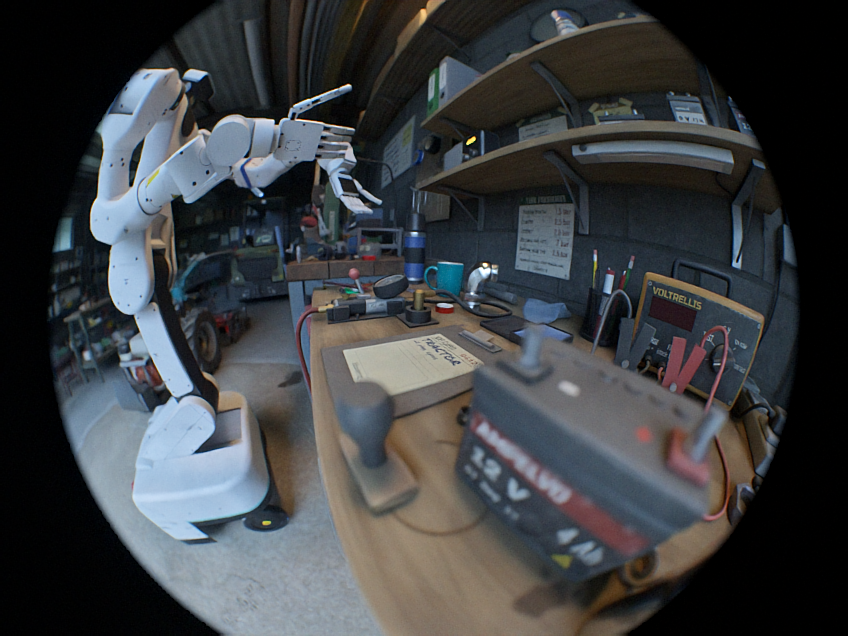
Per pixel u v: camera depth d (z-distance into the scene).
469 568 0.052
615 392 0.063
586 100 0.278
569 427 0.052
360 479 0.092
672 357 0.119
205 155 0.145
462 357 0.258
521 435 0.069
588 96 0.257
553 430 0.056
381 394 0.091
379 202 0.646
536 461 0.062
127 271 0.134
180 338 0.332
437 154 0.960
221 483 0.268
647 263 0.307
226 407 0.532
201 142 0.124
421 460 0.124
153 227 0.203
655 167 0.173
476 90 0.394
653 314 0.184
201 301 3.266
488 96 0.414
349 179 0.550
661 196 0.227
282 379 1.329
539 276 0.616
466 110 0.515
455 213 0.954
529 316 0.456
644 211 0.282
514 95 0.380
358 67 1.237
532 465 0.063
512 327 0.377
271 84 1.084
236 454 0.376
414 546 0.066
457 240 0.974
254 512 0.321
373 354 0.255
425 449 0.134
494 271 0.435
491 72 0.303
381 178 1.889
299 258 0.772
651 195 0.251
